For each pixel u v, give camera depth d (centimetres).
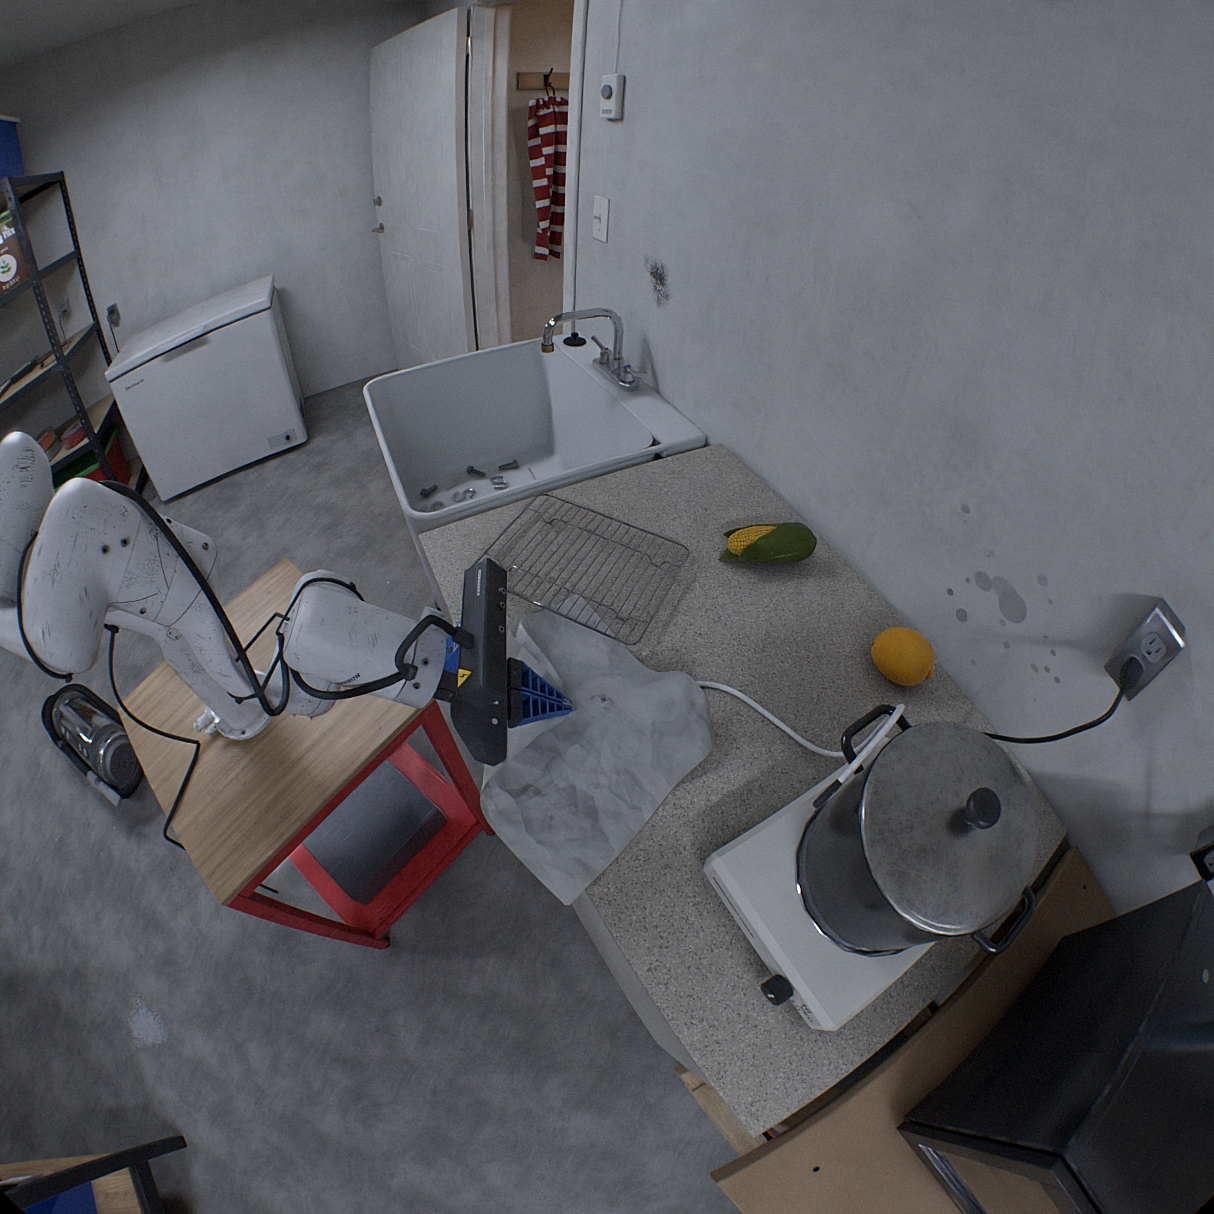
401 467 137.3
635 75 71.8
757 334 81.9
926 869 31.2
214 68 102.5
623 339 119.9
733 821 54.5
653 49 63.7
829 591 76.9
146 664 153.7
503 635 42.6
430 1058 90.3
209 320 167.1
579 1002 105.0
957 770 36.1
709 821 54.5
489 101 140.2
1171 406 28.1
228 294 190.2
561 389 134.6
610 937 65.0
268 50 111.7
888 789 36.0
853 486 76.5
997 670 61.1
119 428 208.9
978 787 34.9
